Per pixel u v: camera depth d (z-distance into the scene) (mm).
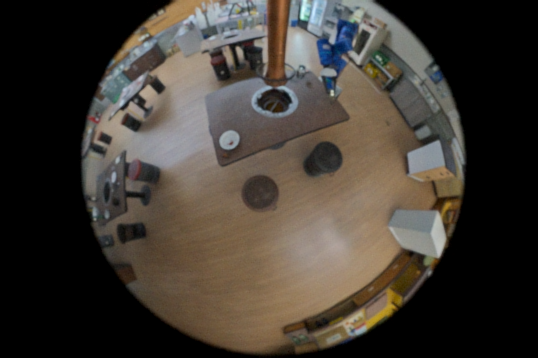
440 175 950
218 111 903
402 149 1653
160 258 1107
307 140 1629
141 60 1788
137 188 1384
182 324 693
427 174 1134
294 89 975
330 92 667
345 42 453
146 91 2066
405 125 1832
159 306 755
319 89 988
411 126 1724
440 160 806
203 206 1378
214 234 1290
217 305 964
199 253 1203
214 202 1397
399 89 1630
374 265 1132
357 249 1233
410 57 1085
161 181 1440
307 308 984
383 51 1615
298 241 1291
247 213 1375
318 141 1629
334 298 1016
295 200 1424
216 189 1441
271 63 560
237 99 936
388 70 1664
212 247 1241
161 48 2186
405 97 1580
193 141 1612
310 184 1476
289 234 1315
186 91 1921
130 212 1255
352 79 2090
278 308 995
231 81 1949
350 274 1126
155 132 1670
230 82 1941
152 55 1929
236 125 866
